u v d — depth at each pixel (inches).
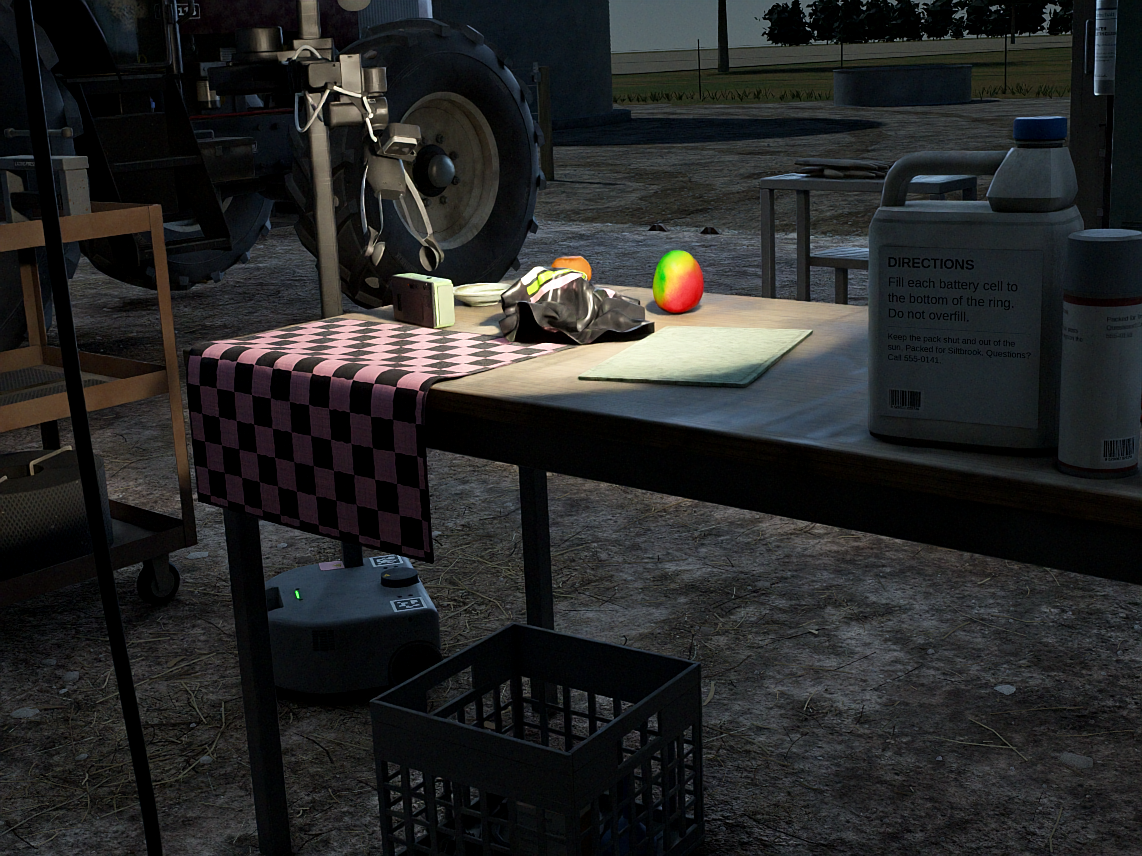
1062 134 49.75
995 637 112.00
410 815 79.96
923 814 86.92
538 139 258.57
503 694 106.21
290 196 234.49
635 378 65.54
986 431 51.71
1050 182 49.20
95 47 193.99
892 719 99.34
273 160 258.97
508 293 78.63
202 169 216.67
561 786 73.10
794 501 56.68
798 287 175.58
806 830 85.82
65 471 124.24
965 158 51.50
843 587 123.83
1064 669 105.74
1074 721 97.67
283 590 110.86
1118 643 109.73
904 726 98.23
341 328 82.05
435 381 66.92
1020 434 51.16
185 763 97.75
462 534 142.35
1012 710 99.74
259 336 80.82
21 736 102.80
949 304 51.33
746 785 91.43
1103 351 47.33
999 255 50.06
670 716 80.39
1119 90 263.18
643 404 61.49
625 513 146.44
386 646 105.48
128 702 39.28
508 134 253.24
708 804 89.35
